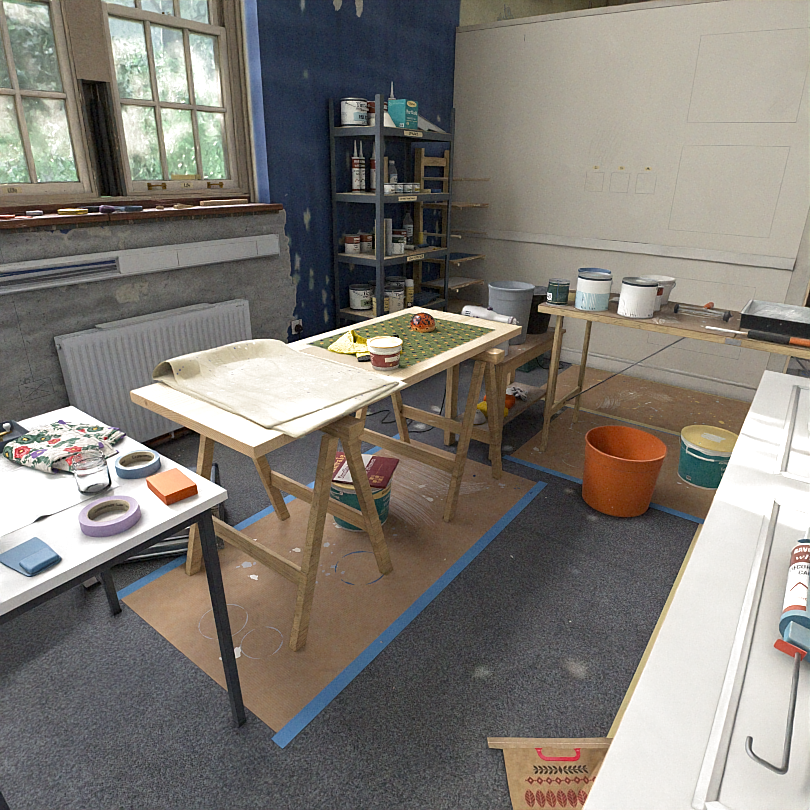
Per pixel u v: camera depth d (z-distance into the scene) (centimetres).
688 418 341.9
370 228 388.9
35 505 111.4
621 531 232.0
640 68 346.2
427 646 173.8
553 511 245.2
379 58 353.9
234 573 203.4
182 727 145.7
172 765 135.9
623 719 68.2
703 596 88.9
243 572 204.1
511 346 288.4
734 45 313.4
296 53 302.4
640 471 230.0
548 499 254.2
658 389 387.8
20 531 103.6
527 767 137.1
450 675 163.7
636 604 192.1
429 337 227.3
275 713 150.5
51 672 160.2
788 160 316.0
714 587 90.9
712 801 58.5
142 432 273.7
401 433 295.5
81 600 188.2
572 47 365.8
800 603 80.2
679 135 345.5
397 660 168.5
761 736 65.9
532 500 253.3
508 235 435.5
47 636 172.8
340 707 153.0
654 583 202.2
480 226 449.2
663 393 380.8
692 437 265.3
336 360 198.0
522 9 475.5
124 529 104.6
